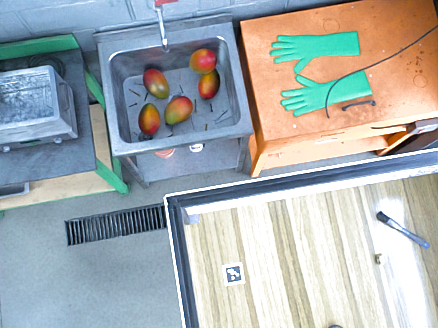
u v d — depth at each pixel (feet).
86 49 7.298
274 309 6.710
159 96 7.499
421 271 6.826
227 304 6.719
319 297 6.746
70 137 6.615
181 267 4.903
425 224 6.955
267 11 7.157
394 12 7.031
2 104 6.443
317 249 6.874
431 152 5.151
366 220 6.960
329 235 6.914
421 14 7.026
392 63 6.878
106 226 9.848
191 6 6.653
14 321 9.042
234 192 5.083
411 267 6.836
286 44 6.903
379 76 6.839
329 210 6.985
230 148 9.122
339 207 6.994
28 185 8.862
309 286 6.774
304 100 6.752
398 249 6.883
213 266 6.819
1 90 6.378
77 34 6.841
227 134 6.769
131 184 9.561
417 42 6.942
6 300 9.114
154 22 6.892
